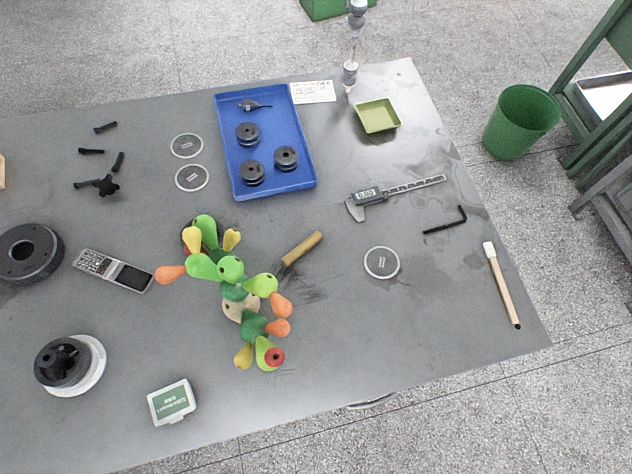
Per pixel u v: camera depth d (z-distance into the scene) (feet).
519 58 7.408
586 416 4.798
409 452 4.542
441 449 4.571
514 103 6.237
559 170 6.349
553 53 7.512
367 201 2.630
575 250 5.751
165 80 6.749
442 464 4.507
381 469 4.457
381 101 3.001
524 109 6.275
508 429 4.695
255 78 6.869
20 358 2.157
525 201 6.067
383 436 4.599
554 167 6.369
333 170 2.776
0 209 2.526
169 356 2.198
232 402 2.115
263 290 1.728
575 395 4.895
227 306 2.085
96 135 2.804
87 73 6.730
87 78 6.683
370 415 4.687
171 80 6.756
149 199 2.608
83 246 2.447
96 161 2.712
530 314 2.401
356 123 2.965
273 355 1.620
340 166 2.793
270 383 2.164
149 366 2.171
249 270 2.433
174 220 2.552
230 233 1.969
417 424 4.670
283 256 2.483
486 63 7.308
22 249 2.420
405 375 2.216
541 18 7.932
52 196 2.583
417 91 3.133
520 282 2.486
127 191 2.625
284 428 4.585
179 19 7.404
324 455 4.488
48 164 2.684
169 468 4.363
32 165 2.674
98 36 7.114
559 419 4.769
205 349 2.223
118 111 2.904
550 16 7.973
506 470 4.512
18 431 2.010
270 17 7.550
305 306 2.355
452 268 2.504
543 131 5.602
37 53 6.868
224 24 7.406
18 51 6.867
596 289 5.508
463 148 6.442
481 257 2.547
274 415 2.098
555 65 7.375
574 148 6.556
